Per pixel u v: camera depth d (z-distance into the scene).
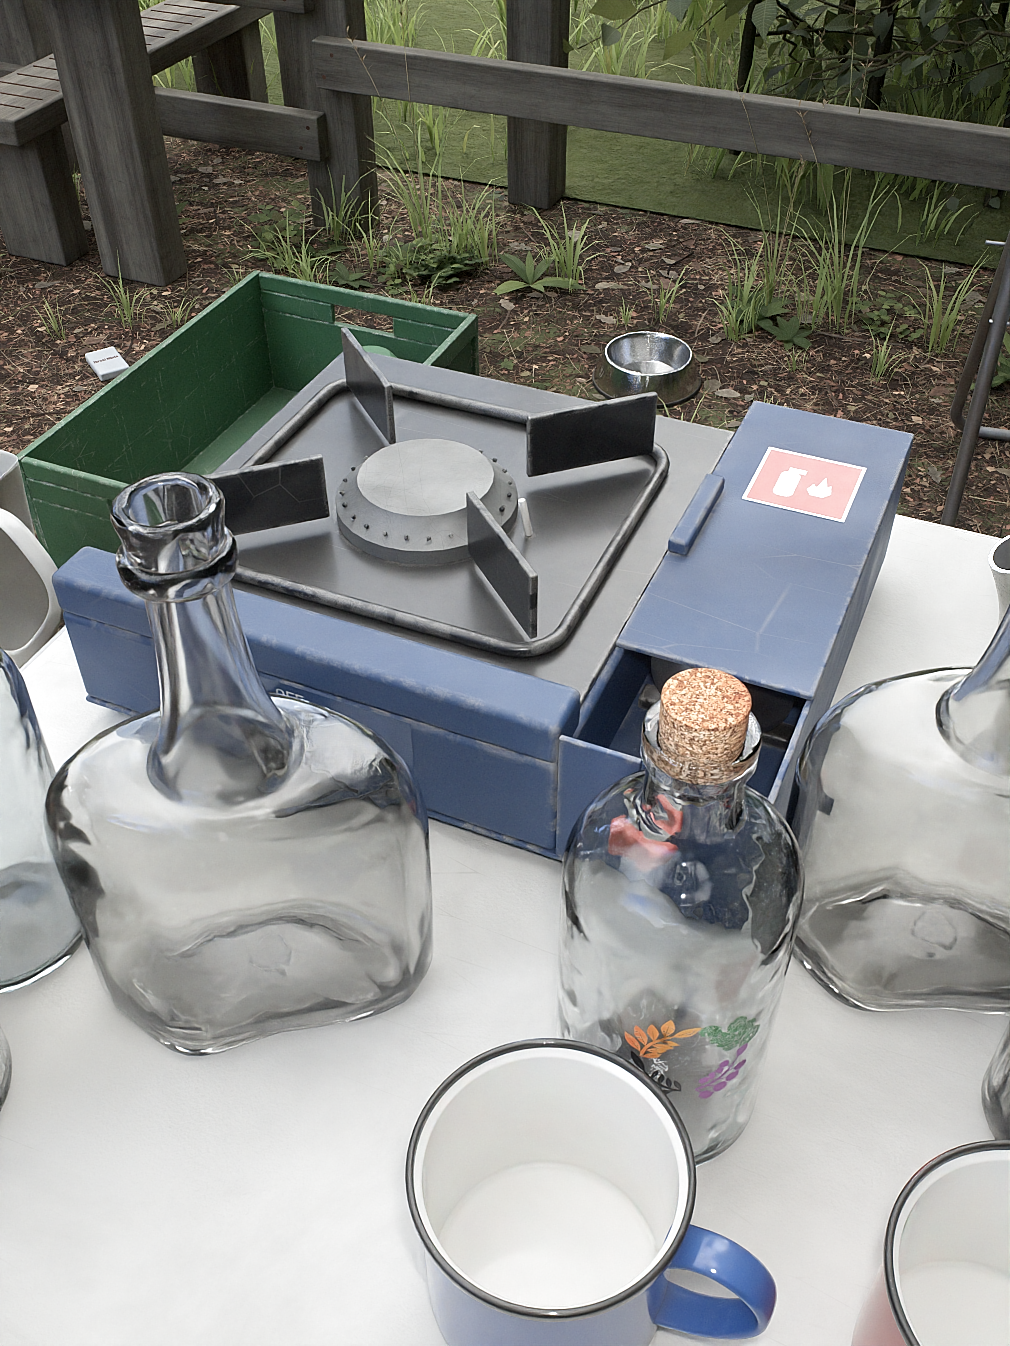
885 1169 0.474
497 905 0.563
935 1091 0.496
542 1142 0.463
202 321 1.987
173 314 2.401
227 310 2.040
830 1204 0.464
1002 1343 0.426
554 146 2.721
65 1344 0.432
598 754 0.511
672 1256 0.372
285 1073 0.505
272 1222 0.461
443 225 2.739
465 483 0.636
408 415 0.721
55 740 0.640
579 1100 0.440
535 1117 0.451
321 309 2.082
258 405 2.184
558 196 2.820
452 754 0.549
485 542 0.589
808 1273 0.446
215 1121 0.490
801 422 0.678
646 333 2.275
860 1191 0.468
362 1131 0.486
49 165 2.491
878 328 2.375
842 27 2.854
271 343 2.170
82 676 0.630
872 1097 0.495
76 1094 0.499
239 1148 0.482
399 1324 0.435
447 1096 0.413
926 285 2.515
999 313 1.521
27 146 2.455
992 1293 0.438
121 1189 0.471
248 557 0.627
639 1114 0.422
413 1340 0.431
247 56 2.971
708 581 0.581
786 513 0.619
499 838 0.573
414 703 0.538
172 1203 0.467
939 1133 0.484
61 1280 0.447
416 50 2.385
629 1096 0.421
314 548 0.631
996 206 2.457
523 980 0.535
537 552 0.628
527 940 0.550
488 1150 0.456
